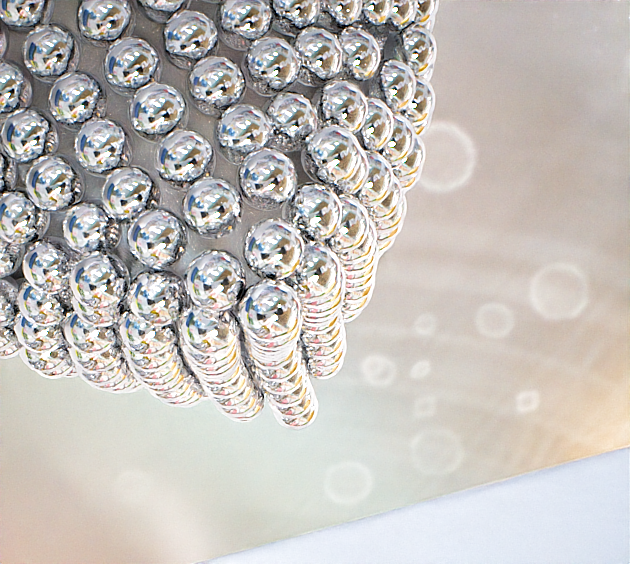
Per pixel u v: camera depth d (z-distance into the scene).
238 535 0.213
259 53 0.151
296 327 0.143
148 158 0.185
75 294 0.149
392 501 0.216
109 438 0.201
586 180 0.201
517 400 0.214
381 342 0.204
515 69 0.191
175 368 0.163
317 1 0.156
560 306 0.209
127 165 0.148
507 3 0.187
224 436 0.205
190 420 0.203
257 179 0.145
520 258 0.204
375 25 0.164
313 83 0.155
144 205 0.147
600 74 0.195
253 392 0.187
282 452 0.208
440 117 0.192
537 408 0.215
